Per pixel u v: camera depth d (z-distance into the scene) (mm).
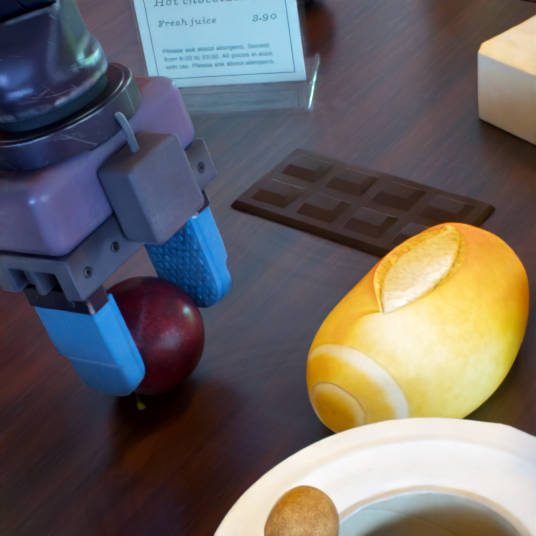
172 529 550
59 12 512
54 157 522
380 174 734
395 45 860
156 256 620
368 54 856
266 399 607
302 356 627
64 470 588
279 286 673
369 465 490
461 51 842
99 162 533
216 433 593
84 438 603
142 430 602
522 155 737
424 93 806
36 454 598
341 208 710
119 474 581
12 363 653
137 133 548
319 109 808
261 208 724
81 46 527
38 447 602
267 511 478
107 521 559
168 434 597
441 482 478
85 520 561
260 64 825
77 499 572
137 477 578
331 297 660
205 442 590
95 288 538
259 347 637
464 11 887
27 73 512
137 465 584
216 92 843
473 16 879
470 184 721
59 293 551
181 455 585
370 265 676
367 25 889
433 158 747
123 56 902
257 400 607
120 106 529
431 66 832
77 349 573
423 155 751
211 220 598
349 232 695
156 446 592
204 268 602
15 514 570
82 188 527
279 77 829
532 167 726
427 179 731
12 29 511
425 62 837
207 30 815
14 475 589
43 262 534
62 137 518
